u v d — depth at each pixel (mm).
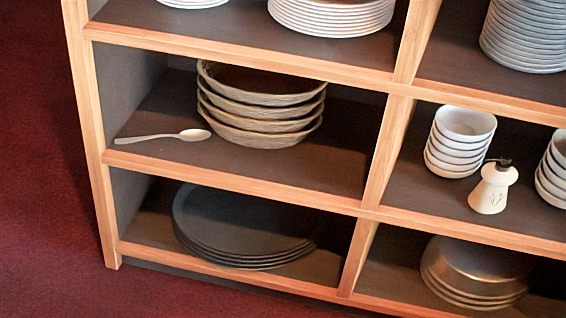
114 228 2147
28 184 2509
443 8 1615
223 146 1903
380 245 2188
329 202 1784
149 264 2268
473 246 2036
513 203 1776
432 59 1499
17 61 2922
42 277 2269
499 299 2011
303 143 1908
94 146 1860
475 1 1635
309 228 2150
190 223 2166
